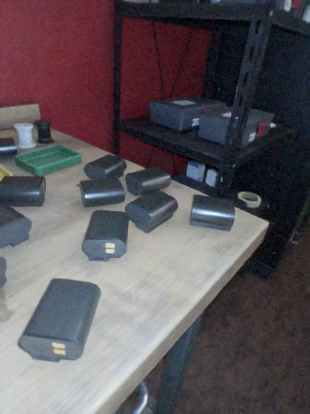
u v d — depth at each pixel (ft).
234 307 4.453
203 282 0.954
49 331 0.634
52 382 0.639
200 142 2.727
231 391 3.343
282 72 3.639
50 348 0.646
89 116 2.843
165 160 4.262
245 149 2.664
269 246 4.716
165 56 3.337
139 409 0.947
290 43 3.458
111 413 0.689
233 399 3.266
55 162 1.571
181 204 1.398
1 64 2.034
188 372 3.504
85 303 0.715
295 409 3.215
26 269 0.936
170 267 1.004
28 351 0.663
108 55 2.716
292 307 4.541
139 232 1.169
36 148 1.885
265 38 1.891
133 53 2.944
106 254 0.982
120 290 0.894
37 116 2.348
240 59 3.926
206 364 3.612
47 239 1.079
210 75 4.267
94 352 0.710
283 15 1.986
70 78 2.508
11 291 0.852
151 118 3.183
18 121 2.241
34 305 0.816
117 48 2.699
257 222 1.313
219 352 3.770
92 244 0.956
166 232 1.185
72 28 2.331
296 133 3.800
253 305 4.517
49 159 1.718
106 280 0.925
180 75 3.705
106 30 2.585
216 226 1.224
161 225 1.226
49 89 2.398
